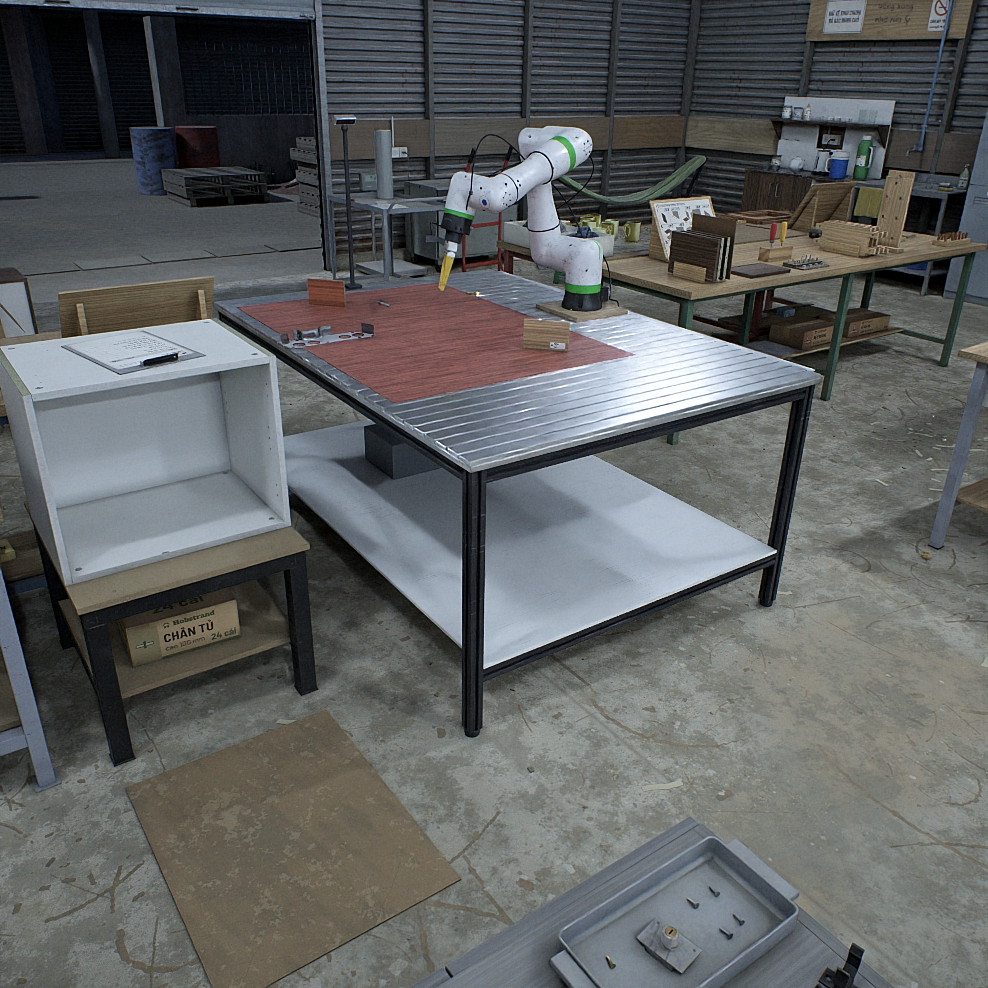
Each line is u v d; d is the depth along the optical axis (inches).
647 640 113.95
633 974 38.67
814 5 328.60
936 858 82.83
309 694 102.89
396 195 275.51
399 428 93.02
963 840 84.85
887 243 201.05
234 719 98.70
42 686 103.31
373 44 301.89
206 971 70.95
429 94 316.07
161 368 85.56
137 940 73.55
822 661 110.53
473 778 91.13
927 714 101.64
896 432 182.88
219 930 74.34
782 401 105.81
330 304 133.66
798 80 345.59
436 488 132.75
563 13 339.65
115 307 105.93
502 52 329.88
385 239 245.03
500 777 91.33
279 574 127.14
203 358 88.74
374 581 125.87
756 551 116.90
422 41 310.74
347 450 145.36
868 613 120.66
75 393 80.32
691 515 126.14
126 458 102.46
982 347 126.66
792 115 344.19
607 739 96.85
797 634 115.79
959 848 83.96
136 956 72.23
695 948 39.42
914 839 84.86
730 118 375.16
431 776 91.28
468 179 112.74
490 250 326.42
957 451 131.10
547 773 91.98
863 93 325.73
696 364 110.46
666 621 118.00
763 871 42.56
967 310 281.61
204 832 83.83
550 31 339.28
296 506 146.97
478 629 90.98
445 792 89.29
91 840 82.95
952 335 221.74
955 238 210.15
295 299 137.63
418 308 133.52
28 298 193.22
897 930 75.74
